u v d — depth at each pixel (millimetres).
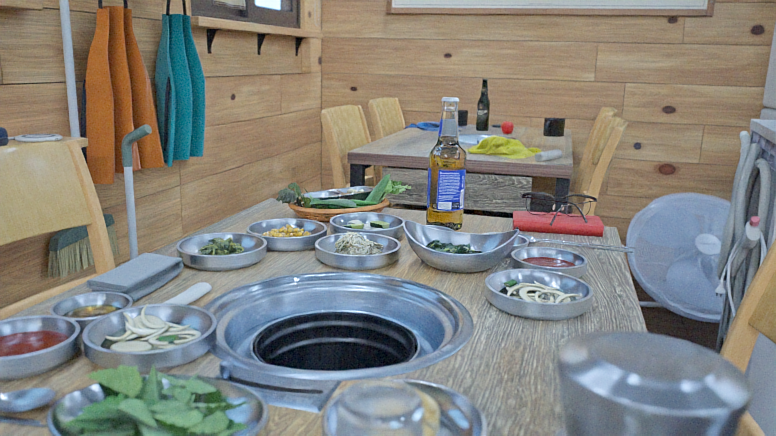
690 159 3091
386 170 2222
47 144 1368
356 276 959
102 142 1749
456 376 667
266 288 915
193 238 1054
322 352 921
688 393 368
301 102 3240
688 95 3032
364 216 1249
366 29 3354
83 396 578
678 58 3009
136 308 757
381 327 900
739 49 2936
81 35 1744
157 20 2060
